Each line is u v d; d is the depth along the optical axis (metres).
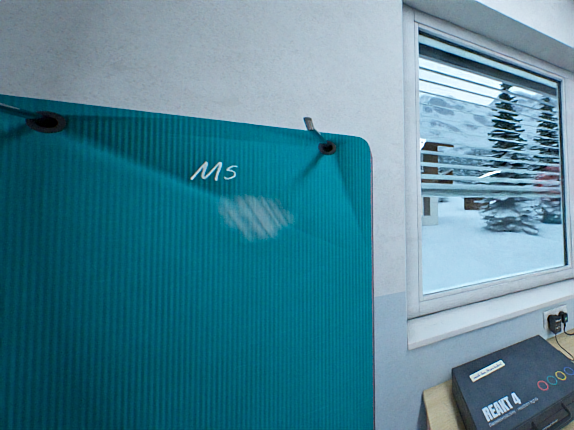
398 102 0.658
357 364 0.493
